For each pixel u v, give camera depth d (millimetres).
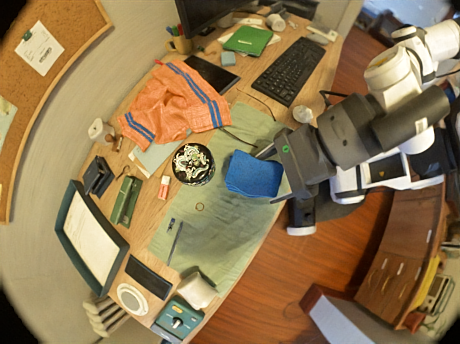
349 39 1720
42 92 161
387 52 112
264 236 353
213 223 360
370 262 935
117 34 289
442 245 303
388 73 95
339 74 1442
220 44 523
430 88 61
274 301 901
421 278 300
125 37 323
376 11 1350
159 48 483
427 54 104
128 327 518
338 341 354
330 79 478
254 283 948
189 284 260
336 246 1000
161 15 373
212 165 345
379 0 1096
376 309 451
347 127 146
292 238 1032
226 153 403
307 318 834
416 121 78
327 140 166
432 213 445
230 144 409
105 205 367
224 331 819
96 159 362
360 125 135
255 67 484
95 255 313
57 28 101
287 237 1035
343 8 755
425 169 248
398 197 833
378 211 1054
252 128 421
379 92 115
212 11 336
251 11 611
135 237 347
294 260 988
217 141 412
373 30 1810
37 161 215
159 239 348
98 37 239
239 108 438
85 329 252
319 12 938
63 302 238
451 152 149
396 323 247
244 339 791
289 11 684
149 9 314
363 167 447
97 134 351
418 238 481
